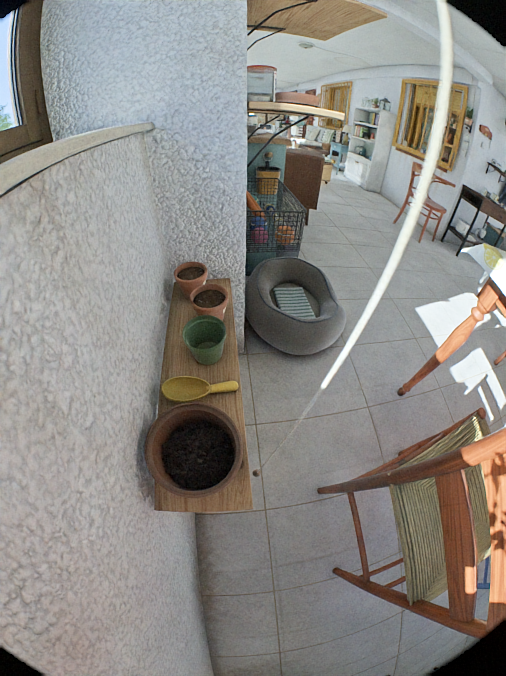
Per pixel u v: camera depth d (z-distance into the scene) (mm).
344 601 389
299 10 168
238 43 222
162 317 587
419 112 1560
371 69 1676
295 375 1003
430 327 1169
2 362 111
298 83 4241
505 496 87
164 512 390
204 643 277
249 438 835
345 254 1628
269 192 972
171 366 522
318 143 3882
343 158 3708
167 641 149
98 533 169
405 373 982
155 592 220
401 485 324
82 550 131
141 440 363
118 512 227
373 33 649
